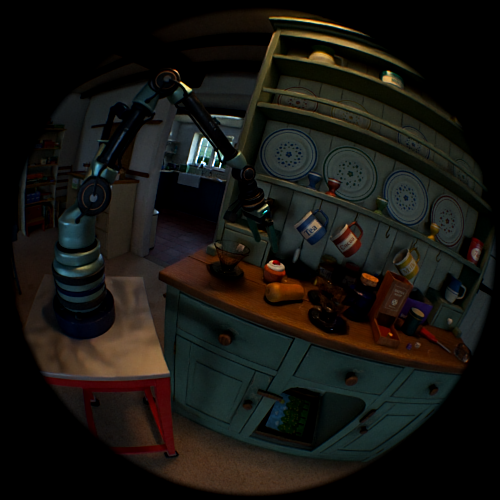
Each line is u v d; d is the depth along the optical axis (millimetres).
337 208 884
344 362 548
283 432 837
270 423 883
